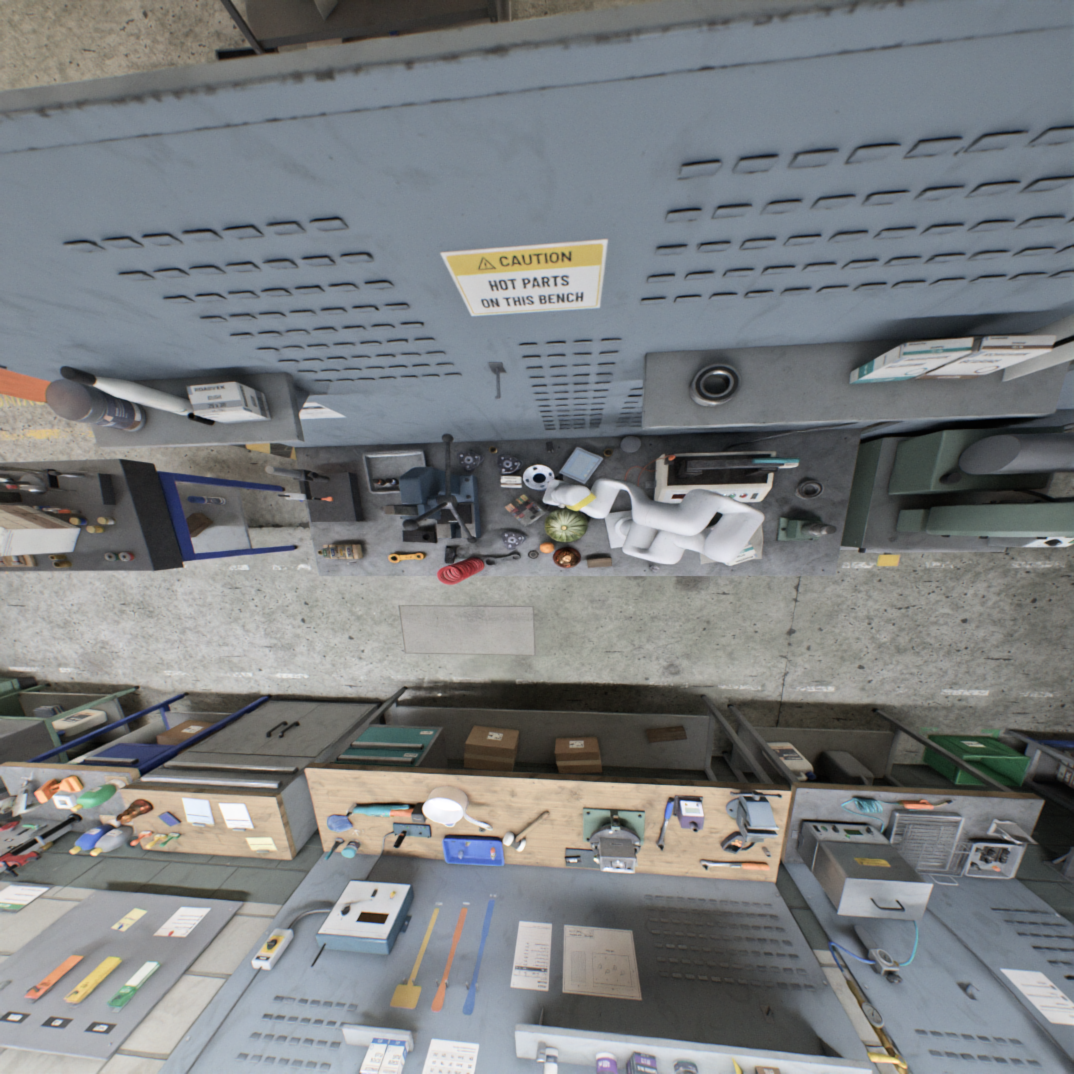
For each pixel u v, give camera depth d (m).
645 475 1.250
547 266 0.408
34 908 1.544
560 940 1.387
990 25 0.211
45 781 1.854
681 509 0.725
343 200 0.322
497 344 0.586
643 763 2.337
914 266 0.417
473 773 1.610
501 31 0.218
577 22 0.214
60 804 1.860
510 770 2.198
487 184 0.309
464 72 0.230
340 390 0.776
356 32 1.261
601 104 0.251
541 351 0.612
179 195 0.315
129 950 1.373
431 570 1.405
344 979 1.277
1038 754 2.129
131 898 1.566
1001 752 2.121
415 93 0.241
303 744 2.062
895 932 1.399
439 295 0.458
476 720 2.360
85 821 1.905
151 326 0.519
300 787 1.811
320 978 1.281
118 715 2.631
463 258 0.394
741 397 0.625
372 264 0.402
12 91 0.247
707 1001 1.206
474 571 1.247
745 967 1.294
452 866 1.693
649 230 0.360
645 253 0.391
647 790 1.534
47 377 0.689
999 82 0.241
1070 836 1.821
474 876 1.644
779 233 0.366
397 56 0.225
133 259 0.389
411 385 0.753
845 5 0.203
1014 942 1.360
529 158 0.287
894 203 0.333
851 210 0.340
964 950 1.337
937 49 0.224
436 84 0.236
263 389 0.689
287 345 0.579
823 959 1.327
